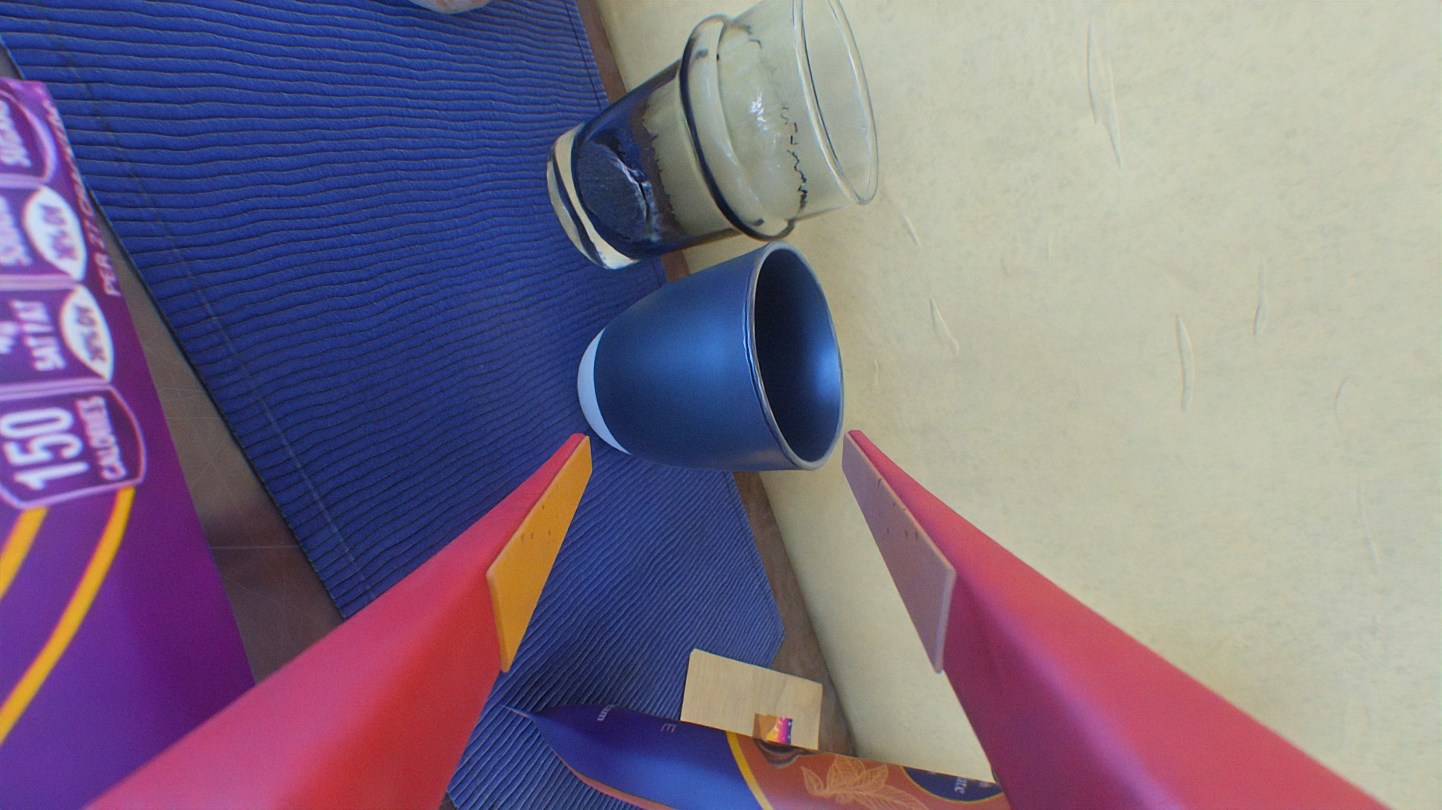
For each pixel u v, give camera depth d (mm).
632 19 303
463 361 202
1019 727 66
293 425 156
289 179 162
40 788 67
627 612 256
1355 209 216
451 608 77
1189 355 259
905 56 257
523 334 225
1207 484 279
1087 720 56
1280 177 221
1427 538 250
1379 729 294
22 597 68
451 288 201
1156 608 318
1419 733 286
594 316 261
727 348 184
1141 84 227
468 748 187
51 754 68
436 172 201
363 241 177
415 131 197
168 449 84
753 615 348
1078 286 267
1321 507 263
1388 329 226
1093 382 282
